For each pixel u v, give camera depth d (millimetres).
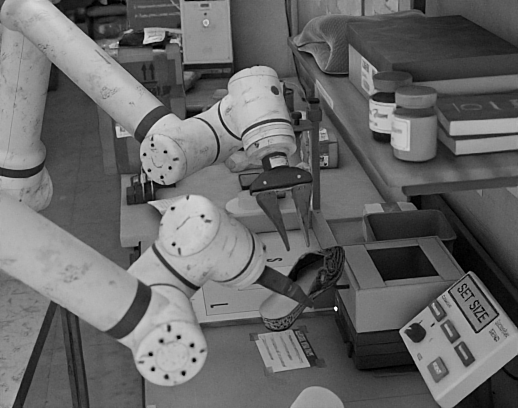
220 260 1435
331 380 1809
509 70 1599
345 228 2460
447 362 1590
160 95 3156
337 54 1931
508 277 1985
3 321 2194
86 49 1861
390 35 1754
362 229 2450
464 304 1667
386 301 1776
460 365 1560
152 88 3142
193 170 1802
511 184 1447
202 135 1807
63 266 1238
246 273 1488
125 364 3512
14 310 2242
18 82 2174
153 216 2895
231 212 2876
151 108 1812
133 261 4324
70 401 3302
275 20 4587
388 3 2758
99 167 5509
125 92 1824
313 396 1604
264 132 1768
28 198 2361
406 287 1773
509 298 1882
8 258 1214
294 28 4456
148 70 3122
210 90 3984
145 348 1279
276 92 1811
